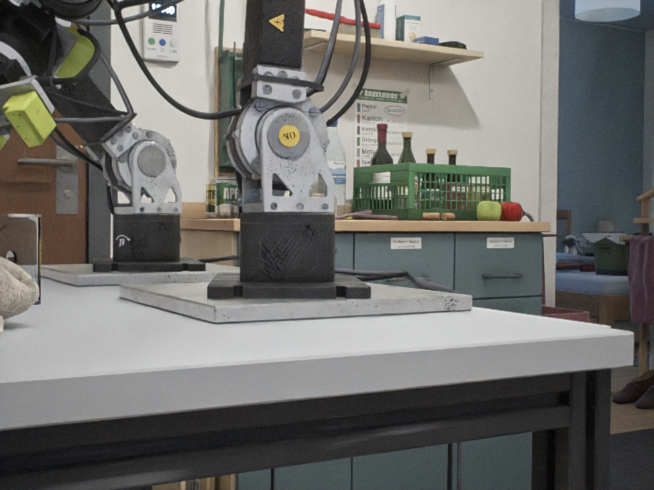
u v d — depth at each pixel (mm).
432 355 528
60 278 1028
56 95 1006
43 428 429
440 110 3146
